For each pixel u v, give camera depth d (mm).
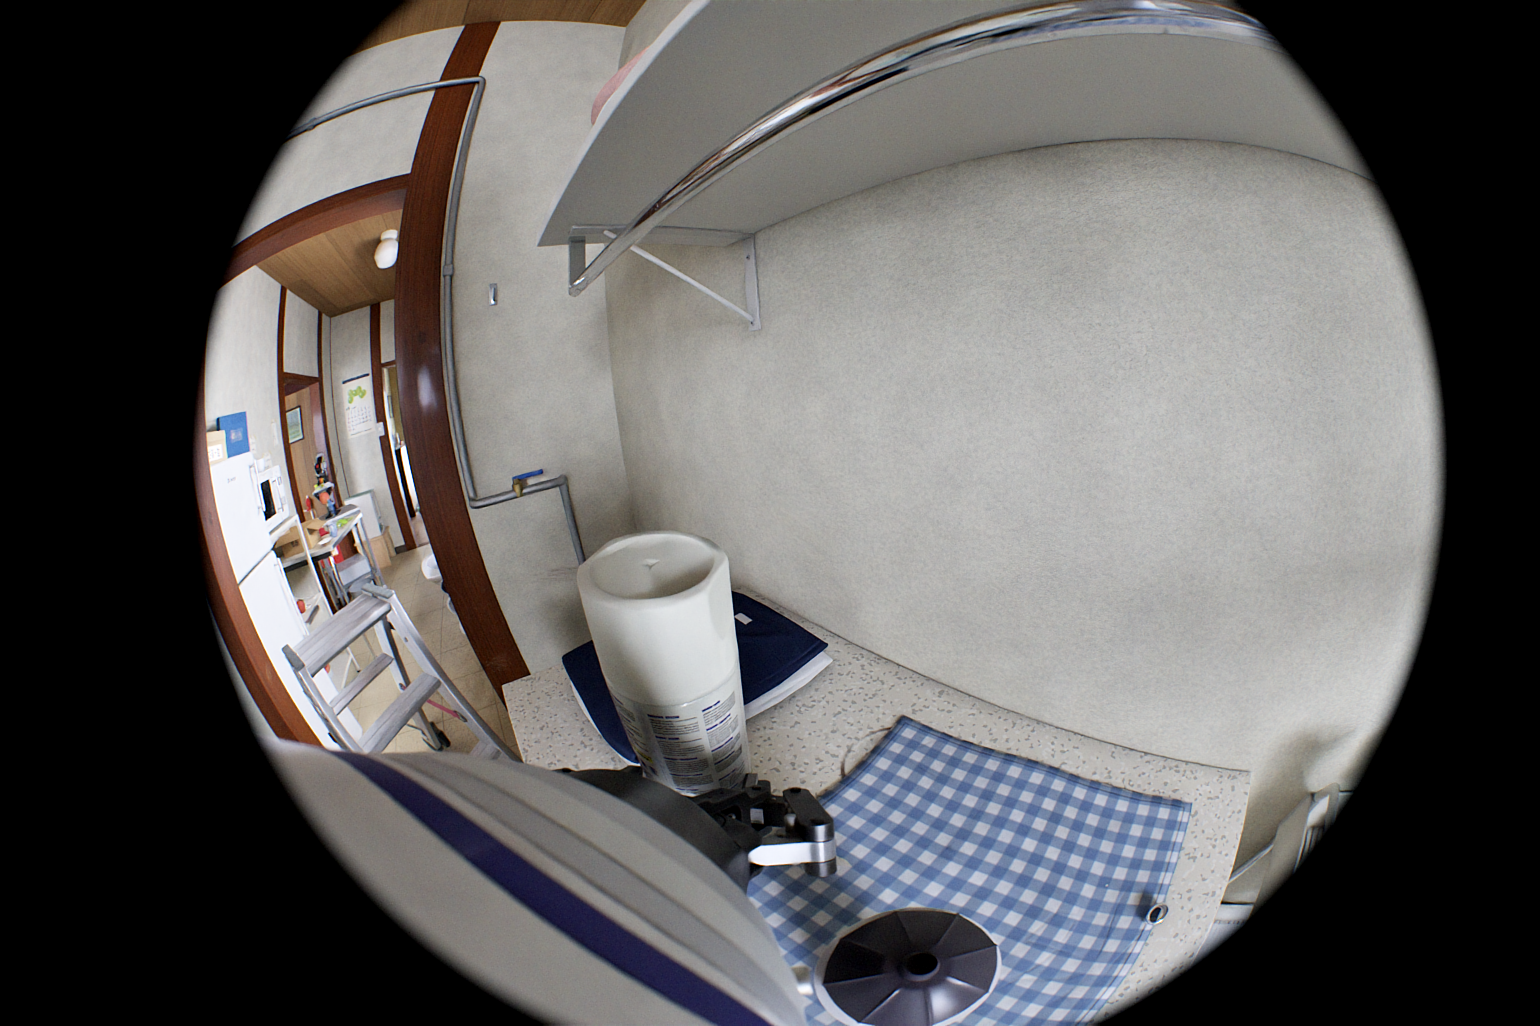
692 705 151
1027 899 160
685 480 788
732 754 177
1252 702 179
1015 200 273
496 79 506
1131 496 268
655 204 217
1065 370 288
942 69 156
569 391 918
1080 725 321
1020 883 178
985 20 66
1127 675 282
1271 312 150
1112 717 294
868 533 480
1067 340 280
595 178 253
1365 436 96
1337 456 123
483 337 735
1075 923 118
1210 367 201
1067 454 302
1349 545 113
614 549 170
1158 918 78
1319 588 137
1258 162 108
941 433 385
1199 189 161
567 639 962
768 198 376
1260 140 92
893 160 295
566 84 662
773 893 202
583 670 423
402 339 575
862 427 451
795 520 571
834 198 390
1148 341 233
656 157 246
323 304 1379
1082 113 171
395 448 3437
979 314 328
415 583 2080
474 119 512
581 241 377
